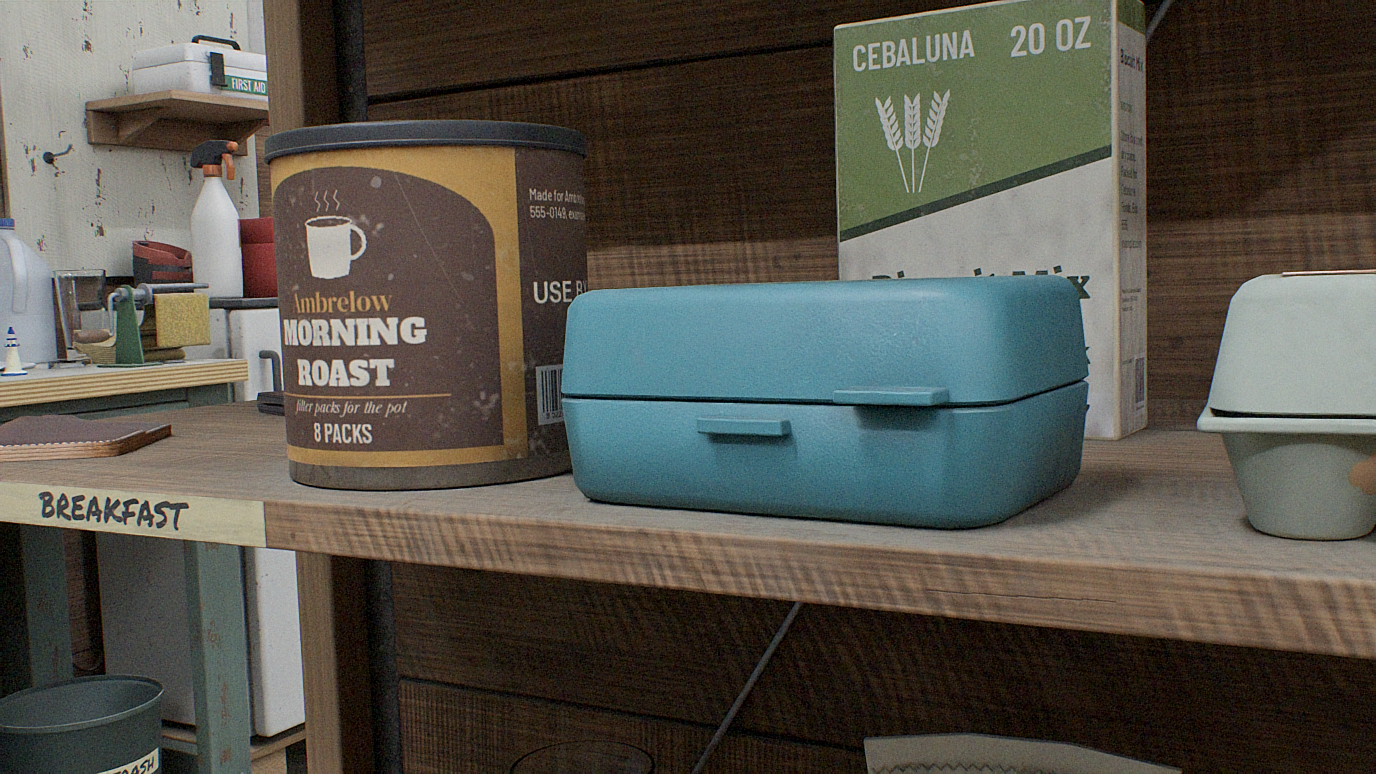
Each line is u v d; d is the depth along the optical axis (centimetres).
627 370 41.7
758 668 84.7
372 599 101.7
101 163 269.1
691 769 88.7
